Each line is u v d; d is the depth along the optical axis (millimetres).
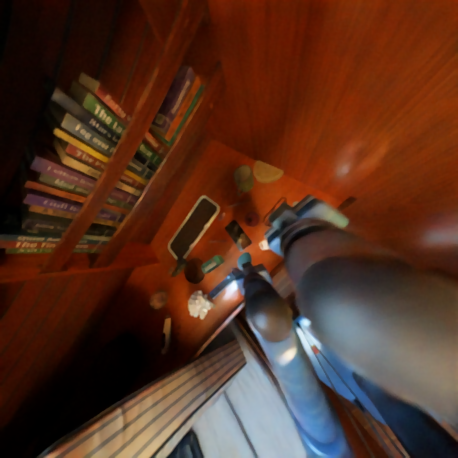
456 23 156
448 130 202
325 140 304
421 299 60
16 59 339
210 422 745
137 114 296
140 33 420
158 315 678
